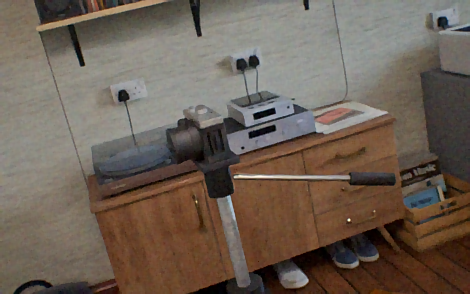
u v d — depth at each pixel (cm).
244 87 257.2
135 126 247.3
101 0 212.5
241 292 91.7
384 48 272.5
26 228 244.2
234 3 246.7
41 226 245.9
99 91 239.3
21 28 224.8
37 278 250.9
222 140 82.8
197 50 247.1
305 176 88.0
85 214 250.2
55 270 252.3
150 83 244.7
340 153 228.3
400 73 278.2
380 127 230.7
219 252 223.5
